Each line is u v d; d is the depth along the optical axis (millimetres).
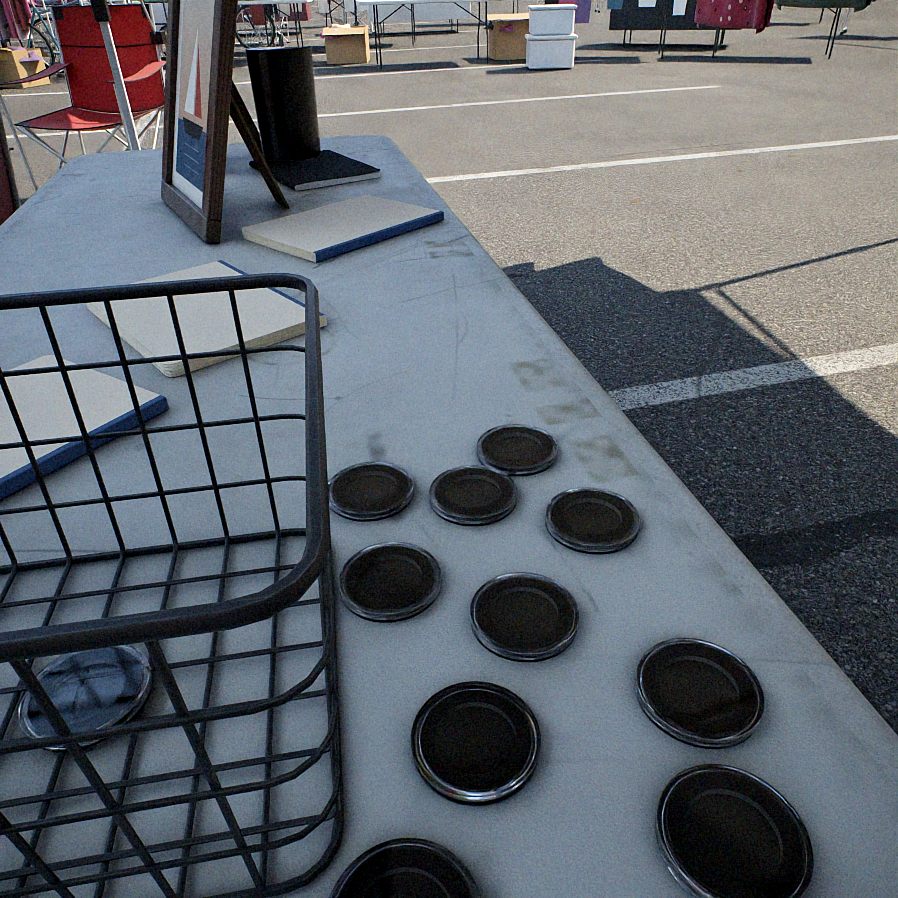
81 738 170
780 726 294
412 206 935
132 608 359
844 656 1231
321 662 186
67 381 338
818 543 1474
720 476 1677
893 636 1265
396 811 268
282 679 320
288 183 1077
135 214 977
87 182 1145
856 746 286
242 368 579
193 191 911
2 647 148
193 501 432
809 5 2643
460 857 254
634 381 2075
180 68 925
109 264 804
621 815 265
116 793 277
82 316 679
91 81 3922
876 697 1161
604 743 290
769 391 2007
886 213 3414
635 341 2299
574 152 4747
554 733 294
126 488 445
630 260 2945
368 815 267
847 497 1599
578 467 452
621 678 316
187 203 905
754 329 2354
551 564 378
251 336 605
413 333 628
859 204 3553
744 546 1472
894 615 1306
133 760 288
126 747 293
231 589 369
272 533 399
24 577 380
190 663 322
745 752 285
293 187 1062
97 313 672
